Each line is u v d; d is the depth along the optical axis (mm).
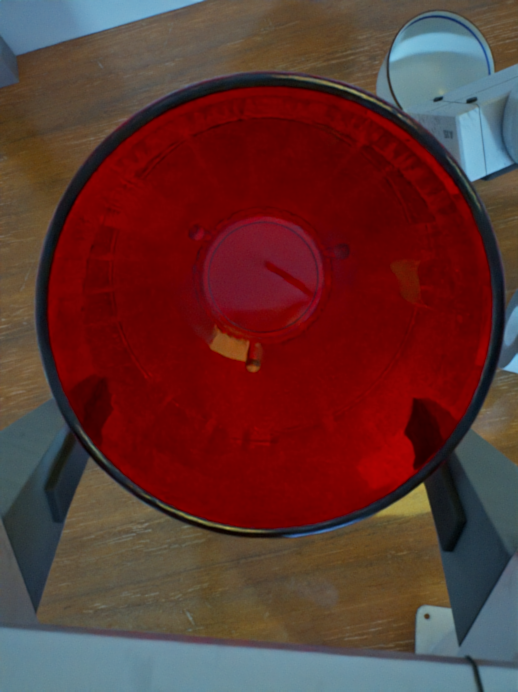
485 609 81
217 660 57
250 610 430
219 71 555
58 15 558
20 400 497
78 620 445
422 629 407
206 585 439
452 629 402
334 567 430
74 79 576
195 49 565
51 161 555
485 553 84
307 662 57
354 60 537
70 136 559
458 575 94
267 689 55
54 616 448
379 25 543
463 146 298
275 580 433
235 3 572
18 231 540
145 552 451
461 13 534
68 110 567
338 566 429
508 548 78
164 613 438
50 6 546
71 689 54
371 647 413
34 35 574
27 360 506
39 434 98
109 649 57
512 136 282
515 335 435
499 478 93
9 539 81
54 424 101
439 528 99
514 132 280
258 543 441
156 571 446
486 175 335
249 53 555
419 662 58
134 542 454
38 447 94
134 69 569
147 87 561
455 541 95
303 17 557
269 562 437
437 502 101
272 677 56
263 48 554
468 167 304
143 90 561
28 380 501
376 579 424
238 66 553
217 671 56
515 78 311
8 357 509
